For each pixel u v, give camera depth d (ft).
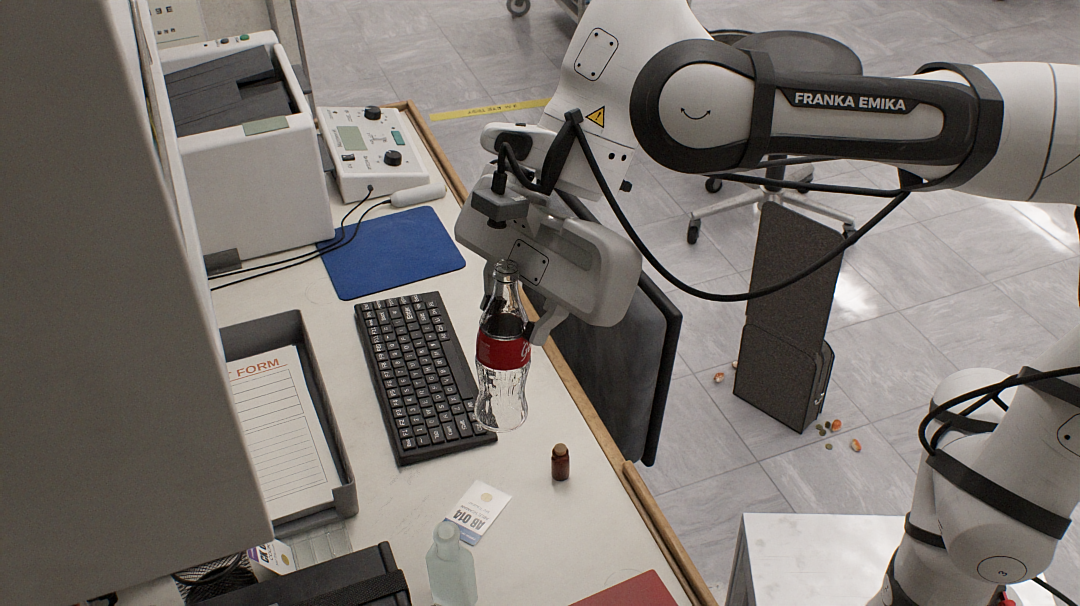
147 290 1.238
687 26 2.699
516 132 2.750
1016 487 3.066
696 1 13.413
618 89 2.686
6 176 1.085
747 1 13.379
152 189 1.158
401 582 3.356
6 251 1.138
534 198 2.978
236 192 4.982
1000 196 2.576
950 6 13.126
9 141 1.064
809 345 6.936
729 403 7.720
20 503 1.368
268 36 5.669
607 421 4.843
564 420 4.351
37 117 1.059
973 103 2.358
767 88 2.349
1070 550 6.628
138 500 1.446
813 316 6.776
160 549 1.524
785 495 7.027
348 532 3.919
